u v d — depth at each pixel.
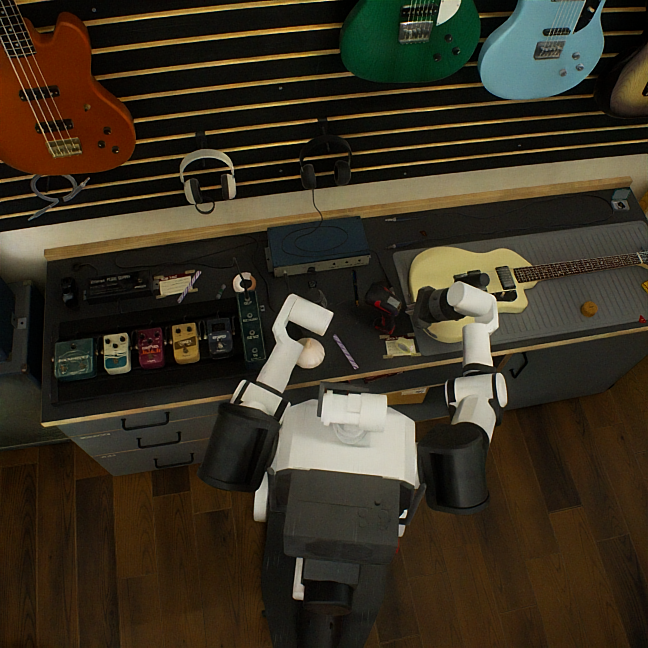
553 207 2.178
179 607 2.232
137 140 1.658
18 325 1.913
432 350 1.883
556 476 2.513
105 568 2.289
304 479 1.070
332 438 1.123
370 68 1.420
